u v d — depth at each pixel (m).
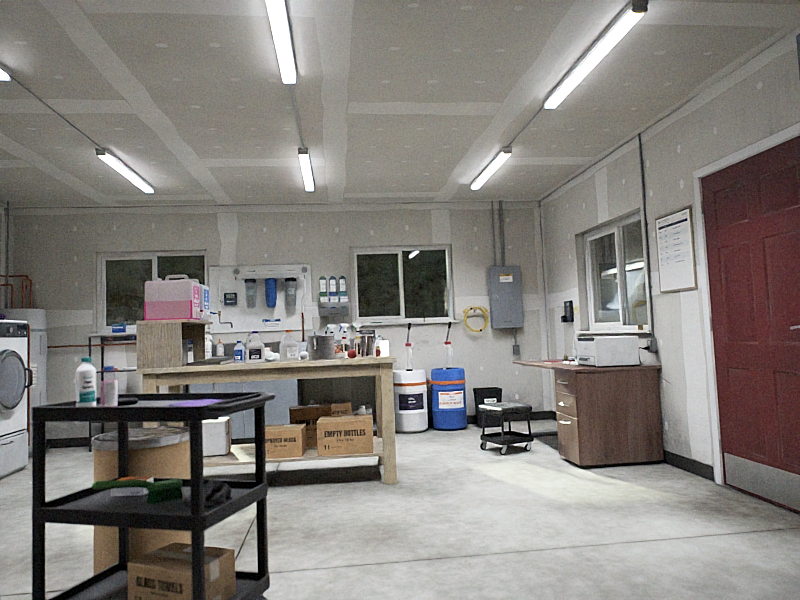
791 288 3.168
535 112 4.115
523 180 5.986
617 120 4.341
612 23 2.922
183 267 12.514
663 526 3.053
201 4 2.635
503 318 6.700
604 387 4.396
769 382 3.347
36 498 2.031
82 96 3.557
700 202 3.906
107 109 3.766
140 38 2.909
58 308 6.264
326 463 4.893
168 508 2.057
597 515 3.272
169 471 2.548
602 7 2.792
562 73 3.501
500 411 4.948
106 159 4.600
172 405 2.100
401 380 6.246
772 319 3.323
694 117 3.956
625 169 4.908
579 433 4.351
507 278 6.739
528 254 6.899
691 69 3.516
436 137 4.560
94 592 2.201
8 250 5.964
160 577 2.004
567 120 4.300
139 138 4.322
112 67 3.200
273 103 3.777
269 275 6.519
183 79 3.381
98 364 6.269
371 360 4.154
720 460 3.791
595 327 5.789
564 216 6.237
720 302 3.752
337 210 6.680
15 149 4.453
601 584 2.397
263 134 4.341
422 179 5.791
